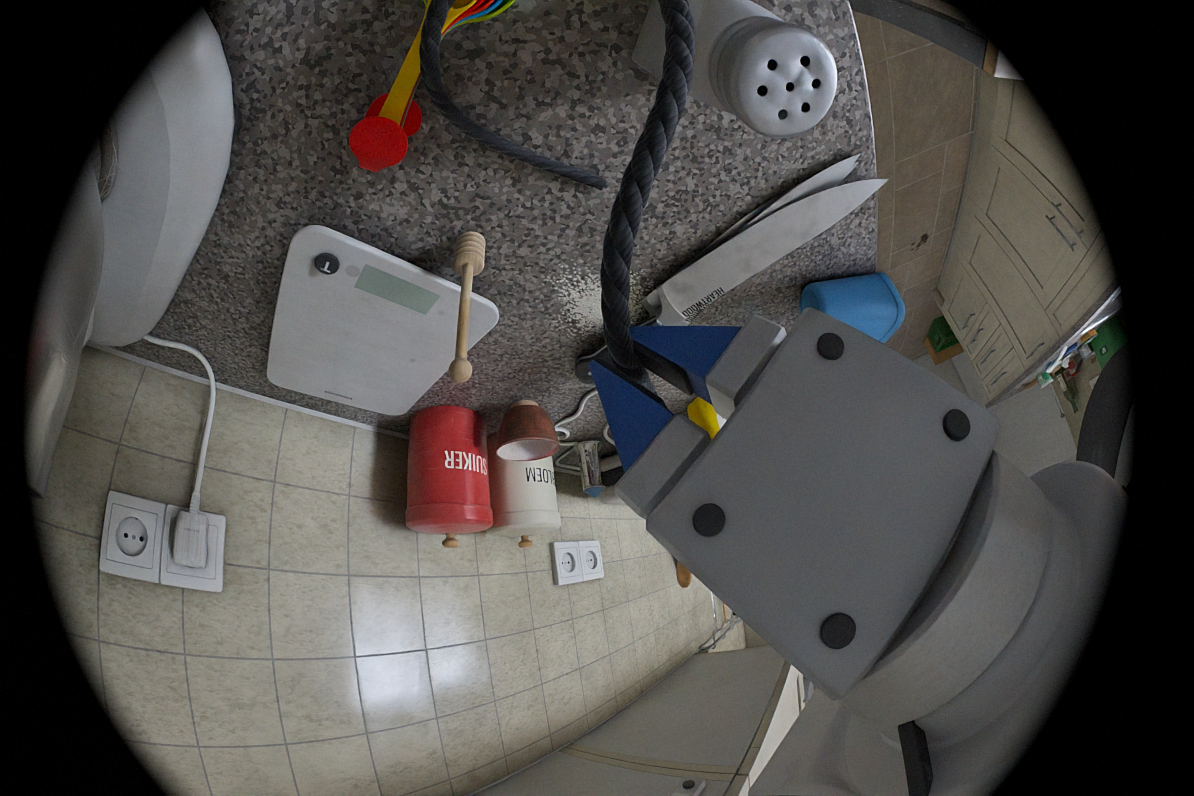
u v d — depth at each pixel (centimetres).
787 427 5.9
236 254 15.6
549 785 32.6
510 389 40.4
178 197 8.2
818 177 17.1
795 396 6.1
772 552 5.2
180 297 16.0
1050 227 38.4
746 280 27.8
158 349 19.1
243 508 26.3
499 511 45.9
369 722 26.7
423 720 31.7
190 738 10.7
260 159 11.1
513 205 19.3
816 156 16.0
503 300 27.2
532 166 17.0
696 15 6.4
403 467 45.6
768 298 30.3
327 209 15.9
